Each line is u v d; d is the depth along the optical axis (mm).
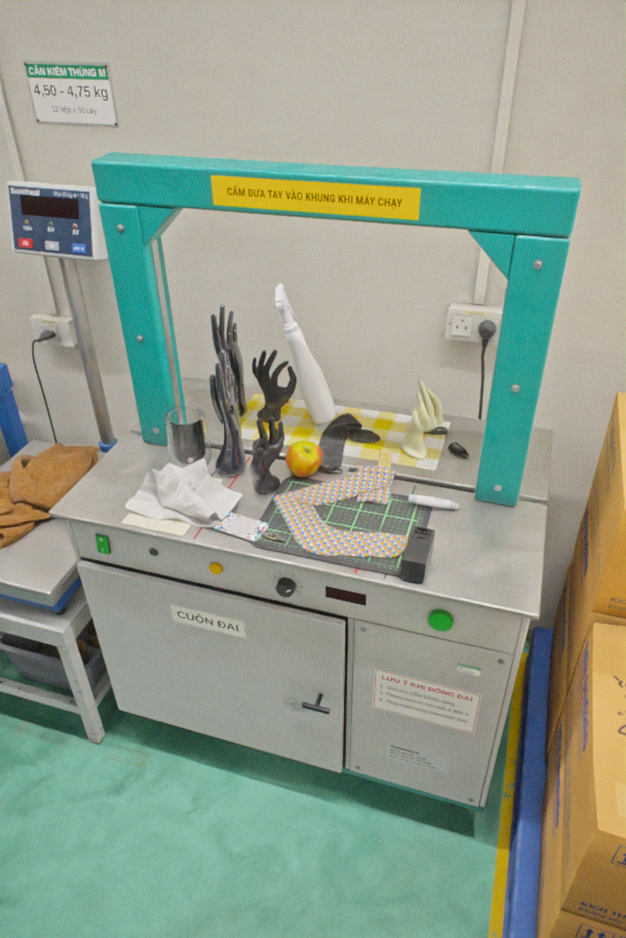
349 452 1468
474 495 1328
